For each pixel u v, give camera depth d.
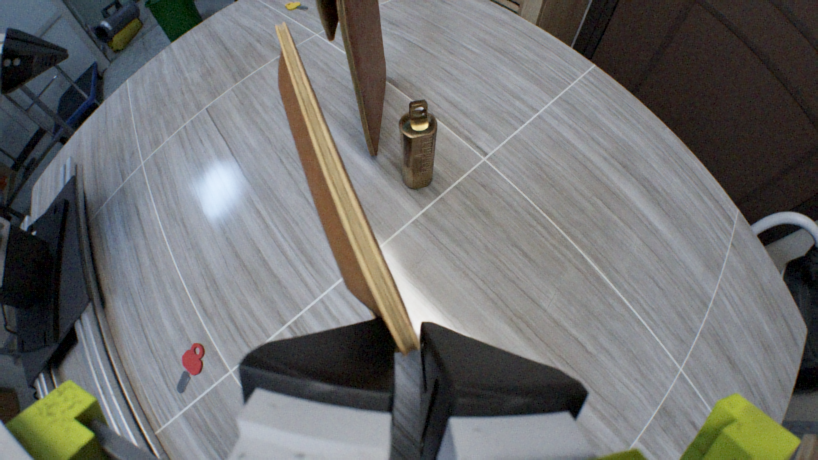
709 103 0.546
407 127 0.193
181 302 0.223
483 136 0.276
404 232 0.243
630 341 0.200
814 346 0.204
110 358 0.188
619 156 0.267
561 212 0.246
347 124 0.286
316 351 0.055
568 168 0.262
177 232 0.249
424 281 0.228
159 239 0.247
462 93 0.298
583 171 0.261
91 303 0.206
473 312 0.218
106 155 0.299
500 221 0.244
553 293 0.220
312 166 0.077
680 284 0.213
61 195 0.236
